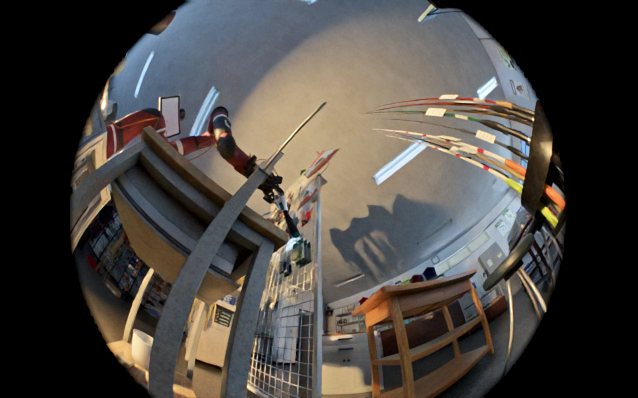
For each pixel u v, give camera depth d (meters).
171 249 0.182
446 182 2.421
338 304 5.991
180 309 0.087
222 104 1.638
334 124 1.948
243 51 1.114
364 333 1.266
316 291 0.515
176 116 0.464
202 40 0.711
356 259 3.999
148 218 0.163
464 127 1.625
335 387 0.790
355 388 0.742
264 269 0.278
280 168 2.394
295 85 1.578
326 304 6.471
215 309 1.383
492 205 2.707
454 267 3.330
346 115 1.855
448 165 2.182
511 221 1.957
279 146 2.159
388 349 2.172
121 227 1.304
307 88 1.612
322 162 0.933
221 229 0.189
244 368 0.120
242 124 1.894
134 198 0.140
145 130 0.145
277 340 3.227
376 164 2.320
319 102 1.745
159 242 0.174
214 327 1.251
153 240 0.174
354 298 5.623
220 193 0.272
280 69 1.403
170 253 0.193
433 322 1.901
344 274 4.541
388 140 2.048
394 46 1.032
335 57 1.293
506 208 2.265
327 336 1.327
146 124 0.253
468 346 0.671
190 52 0.796
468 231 3.396
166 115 0.387
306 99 1.716
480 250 2.769
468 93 1.151
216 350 1.039
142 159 0.157
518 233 0.605
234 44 0.986
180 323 0.077
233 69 1.293
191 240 0.224
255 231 0.320
